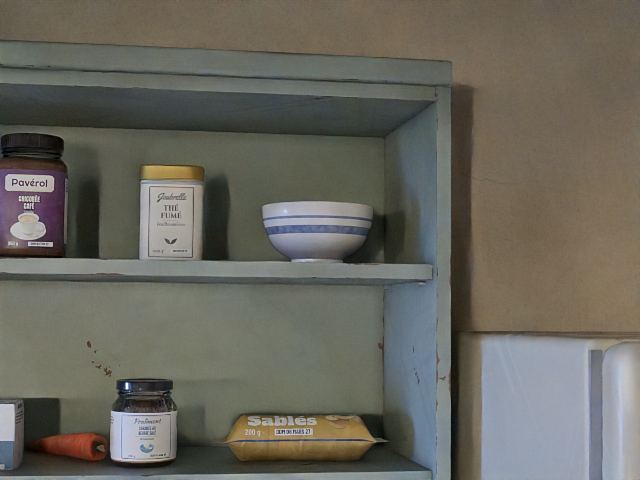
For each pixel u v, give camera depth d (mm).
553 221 1611
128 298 1482
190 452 1421
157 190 1313
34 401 1453
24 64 1203
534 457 1110
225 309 1503
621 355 929
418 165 1366
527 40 1623
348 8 1581
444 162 1285
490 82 1609
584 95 1632
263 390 1504
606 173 1630
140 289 1486
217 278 1305
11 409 1240
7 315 1455
